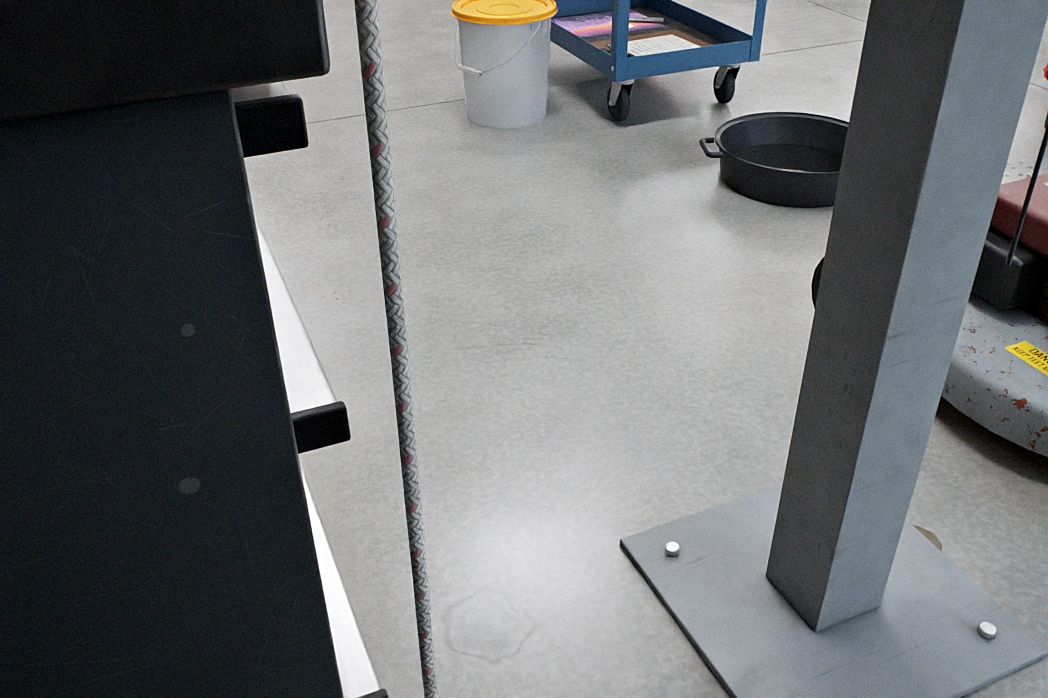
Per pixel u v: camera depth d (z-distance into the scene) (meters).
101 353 0.373
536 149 2.422
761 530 1.270
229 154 0.353
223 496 0.431
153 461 0.408
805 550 1.104
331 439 0.477
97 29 0.304
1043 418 1.314
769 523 1.280
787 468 1.098
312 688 0.520
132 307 0.369
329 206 2.155
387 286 0.573
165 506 0.422
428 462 1.413
